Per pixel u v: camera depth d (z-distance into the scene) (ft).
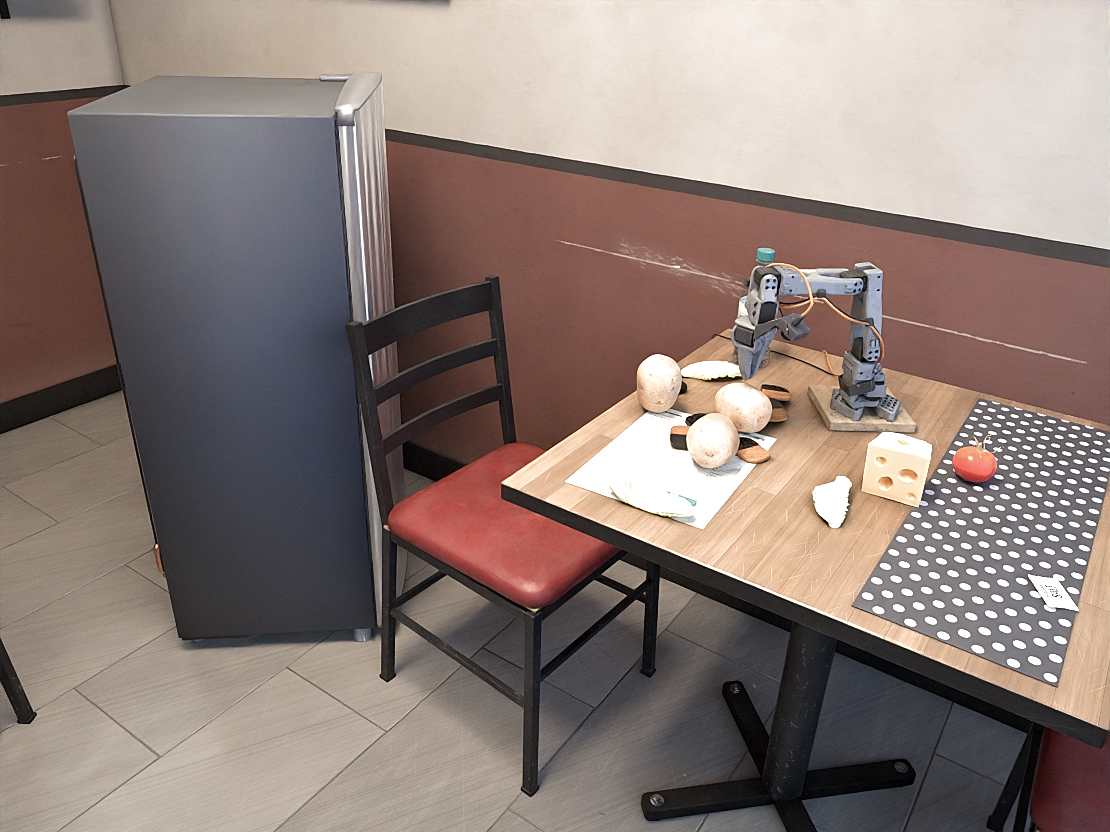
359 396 5.259
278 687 6.167
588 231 6.583
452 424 8.233
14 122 8.509
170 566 6.071
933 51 4.852
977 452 4.113
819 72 5.234
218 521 5.950
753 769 5.662
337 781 5.483
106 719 5.864
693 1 5.512
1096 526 3.874
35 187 8.836
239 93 5.520
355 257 5.228
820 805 5.432
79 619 6.728
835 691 6.298
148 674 6.244
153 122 4.767
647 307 6.526
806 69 5.270
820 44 5.174
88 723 5.829
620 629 6.818
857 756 5.780
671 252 6.243
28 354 9.251
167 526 5.924
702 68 5.633
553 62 6.237
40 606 6.850
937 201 5.117
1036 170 4.774
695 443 4.094
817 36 5.168
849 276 4.261
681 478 4.134
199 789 5.398
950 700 6.240
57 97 8.766
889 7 4.898
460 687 6.221
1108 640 3.211
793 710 5.002
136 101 5.100
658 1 5.640
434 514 5.448
